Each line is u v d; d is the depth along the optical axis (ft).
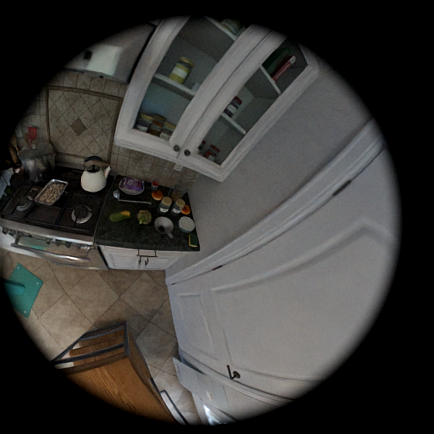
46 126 0.855
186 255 3.485
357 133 0.415
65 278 2.289
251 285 1.608
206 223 2.897
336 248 0.739
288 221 1.274
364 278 0.387
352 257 0.558
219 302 2.064
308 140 1.025
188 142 1.635
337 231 0.749
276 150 1.503
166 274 4.721
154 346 2.638
